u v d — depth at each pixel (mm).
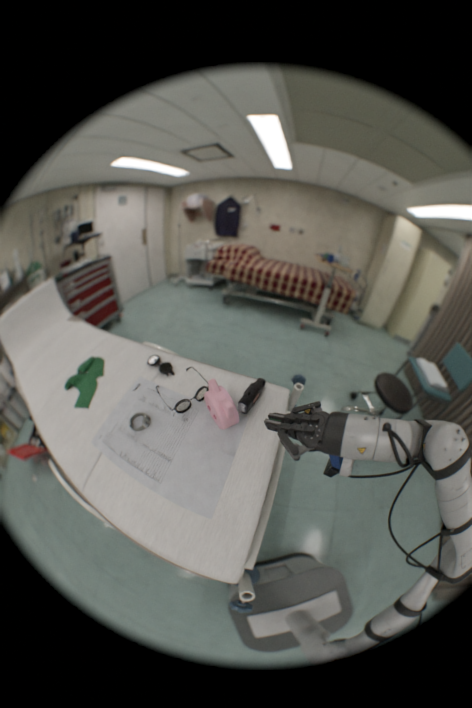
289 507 731
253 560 262
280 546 558
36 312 431
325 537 590
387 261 1724
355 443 208
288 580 281
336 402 1311
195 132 386
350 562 442
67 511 309
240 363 1491
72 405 365
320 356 1720
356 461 950
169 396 494
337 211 1791
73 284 886
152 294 2415
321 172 1080
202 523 262
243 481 354
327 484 837
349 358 1777
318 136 415
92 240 1090
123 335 1566
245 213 2120
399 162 329
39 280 534
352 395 1332
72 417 337
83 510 389
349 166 741
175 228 2398
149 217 1807
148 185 1328
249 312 2198
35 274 455
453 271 1453
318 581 266
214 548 222
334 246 2210
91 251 1163
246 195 1886
